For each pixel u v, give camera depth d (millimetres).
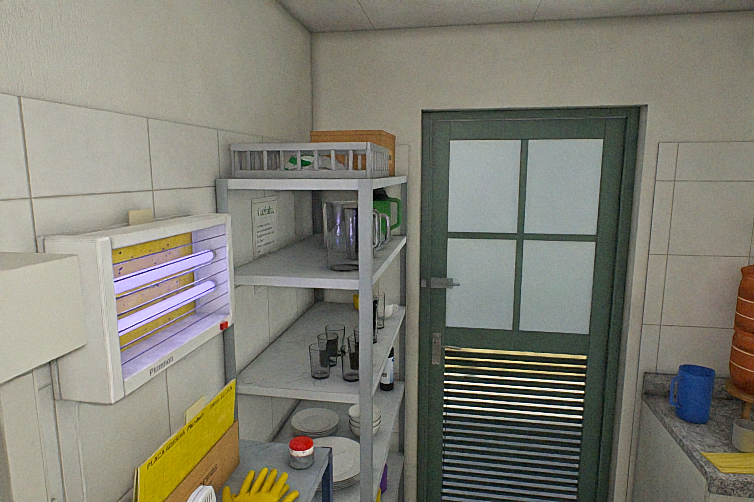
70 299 610
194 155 1185
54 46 780
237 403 1378
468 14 1840
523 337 2252
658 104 1903
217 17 1293
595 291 2162
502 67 1982
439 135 2175
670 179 1930
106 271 747
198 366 1231
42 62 759
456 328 2301
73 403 829
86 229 842
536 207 2164
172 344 958
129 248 923
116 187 919
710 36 1836
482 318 2287
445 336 2317
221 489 1135
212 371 1303
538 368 2280
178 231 936
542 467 2358
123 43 939
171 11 1090
